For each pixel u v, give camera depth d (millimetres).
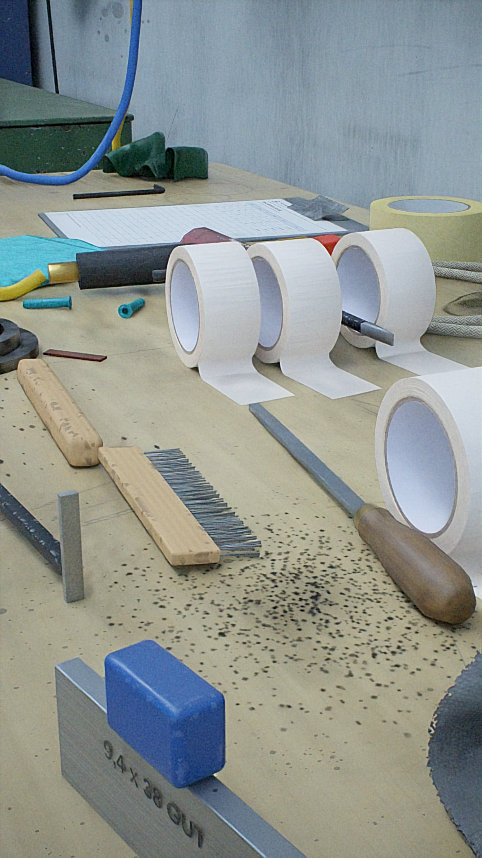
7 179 1629
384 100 1416
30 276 1002
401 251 833
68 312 965
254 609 505
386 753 410
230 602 511
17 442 690
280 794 390
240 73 1771
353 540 568
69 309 974
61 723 388
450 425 512
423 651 473
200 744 321
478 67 1239
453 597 479
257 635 483
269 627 491
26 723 427
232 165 1847
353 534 574
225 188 1556
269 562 546
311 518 591
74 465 649
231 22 1773
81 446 644
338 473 646
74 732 381
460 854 363
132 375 809
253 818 313
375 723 427
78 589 511
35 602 511
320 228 1283
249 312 788
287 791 391
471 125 1266
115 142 1705
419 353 856
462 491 511
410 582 498
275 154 1704
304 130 1613
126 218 1338
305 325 796
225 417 730
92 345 876
